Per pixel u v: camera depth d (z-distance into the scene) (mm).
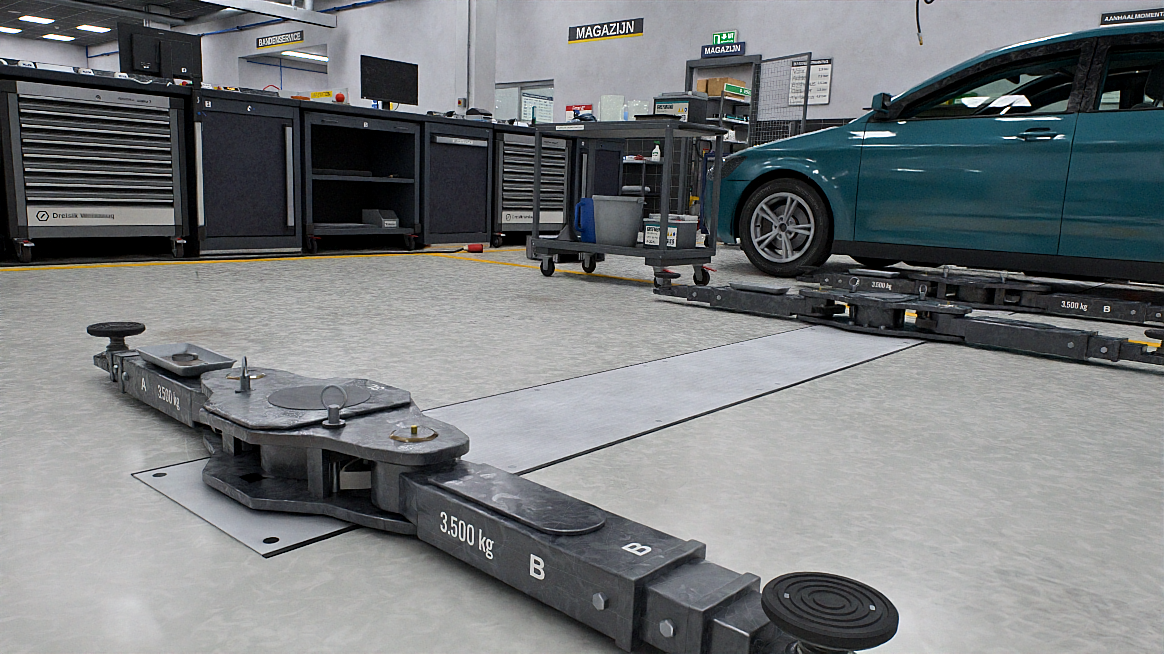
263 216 5253
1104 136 4003
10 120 4169
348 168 6312
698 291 3674
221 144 4985
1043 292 3923
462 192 6458
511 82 12403
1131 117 3942
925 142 4546
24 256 4283
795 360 2556
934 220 4563
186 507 1241
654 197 10885
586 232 4789
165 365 1659
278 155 5269
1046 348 2756
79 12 17977
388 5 14070
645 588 864
